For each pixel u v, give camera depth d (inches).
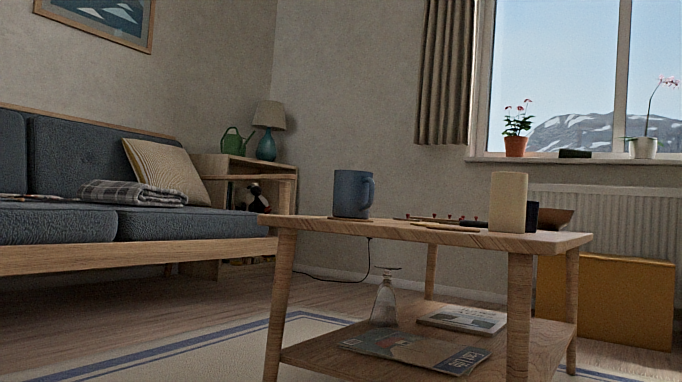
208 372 52.26
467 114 108.88
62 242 59.54
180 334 65.94
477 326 52.94
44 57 88.17
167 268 109.73
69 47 91.98
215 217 81.13
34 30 86.49
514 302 30.17
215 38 123.81
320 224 35.82
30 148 79.68
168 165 92.85
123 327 67.78
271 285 109.98
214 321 74.64
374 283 122.62
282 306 38.97
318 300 96.78
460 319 55.84
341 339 45.62
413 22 122.55
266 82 141.79
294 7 141.25
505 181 38.18
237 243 84.14
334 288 112.10
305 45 138.45
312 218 38.41
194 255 75.85
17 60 84.33
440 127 109.87
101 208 64.28
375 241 123.37
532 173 106.37
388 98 124.59
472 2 109.79
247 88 134.92
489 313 60.52
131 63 103.46
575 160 100.03
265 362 38.95
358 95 128.95
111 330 65.92
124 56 101.97
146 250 68.20
